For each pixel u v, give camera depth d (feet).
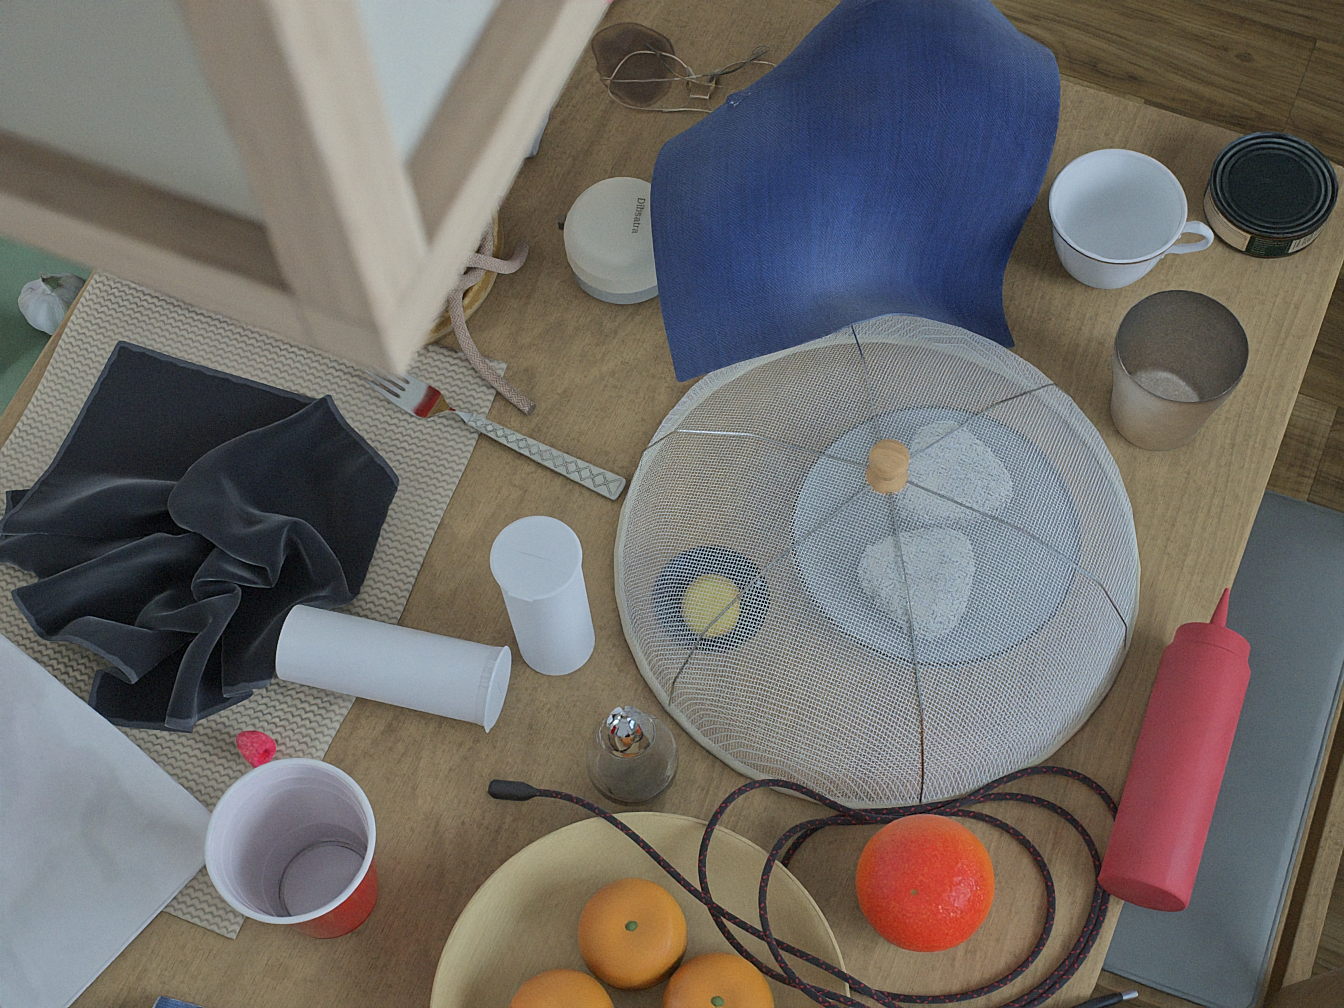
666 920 3.810
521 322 4.554
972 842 3.800
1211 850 4.853
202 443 4.443
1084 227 4.563
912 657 3.814
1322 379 6.991
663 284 4.258
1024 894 3.966
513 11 0.974
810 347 4.484
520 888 3.938
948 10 4.314
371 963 3.958
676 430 4.096
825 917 3.962
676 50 4.855
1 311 5.606
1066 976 3.880
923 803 4.032
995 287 4.502
